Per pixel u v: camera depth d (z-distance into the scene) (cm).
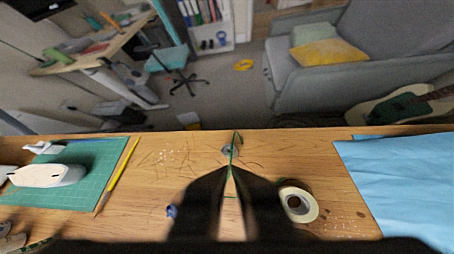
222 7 143.6
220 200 8.7
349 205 15.9
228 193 19.1
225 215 17.6
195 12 144.5
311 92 74.1
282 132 23.0
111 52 78.9
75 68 76.3
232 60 175.0
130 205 20.7
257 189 6.1
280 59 88.5
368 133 20.2
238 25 173.7
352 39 84.1
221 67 170.4
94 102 121.0
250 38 190.7
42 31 90.8
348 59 65.6
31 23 86.1
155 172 23.2
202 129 114.2
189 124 124.8
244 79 147.6
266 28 210.2
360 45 78.6
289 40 100.3
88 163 27.0
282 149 21.3
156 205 20.0
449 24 45.3
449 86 47.3
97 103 115.7
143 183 22.4
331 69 58.1
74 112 106.5
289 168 19.5
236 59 174.5
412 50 55.4
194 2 135.7
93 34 110.8
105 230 19.4
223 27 174.4
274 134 23.0
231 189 19.3
